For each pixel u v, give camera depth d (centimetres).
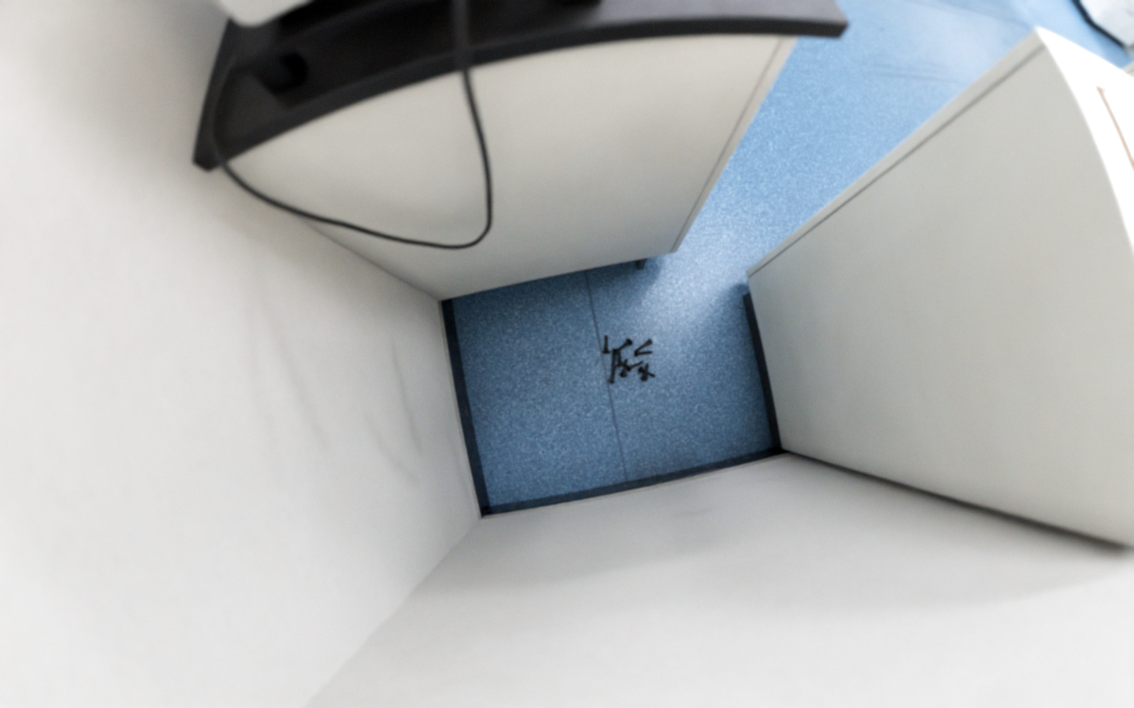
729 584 43.1
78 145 13.8
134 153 19.5
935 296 41.5
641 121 43.0
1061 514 25.2
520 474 103.5
